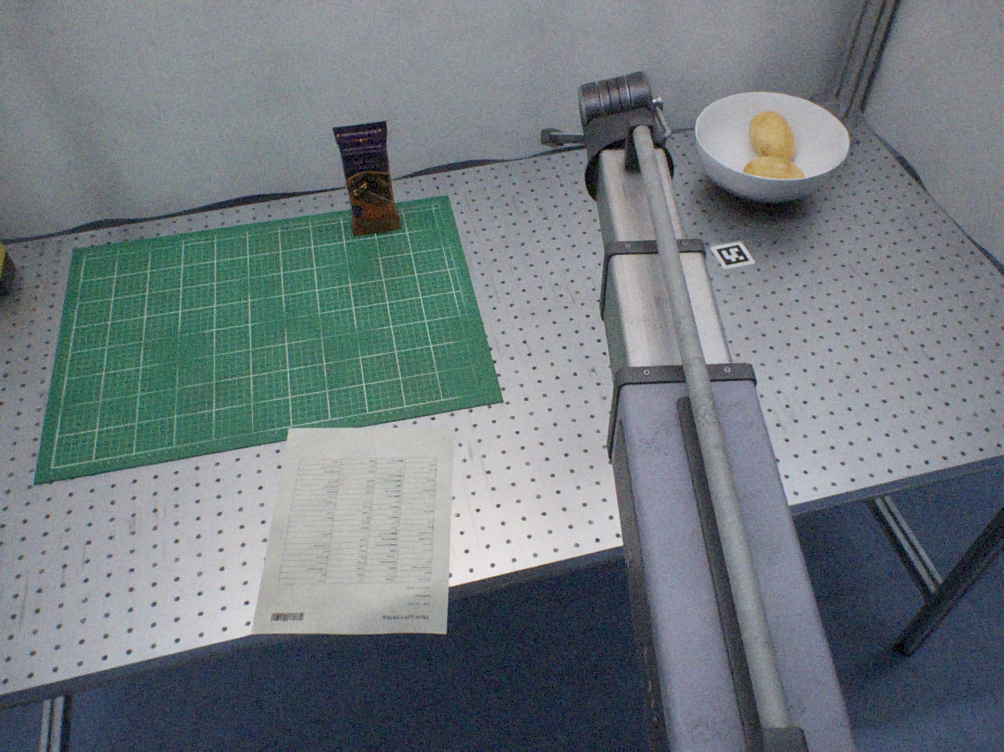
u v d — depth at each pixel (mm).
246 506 1052
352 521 1034
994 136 1255
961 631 1734
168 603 972
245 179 1419
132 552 1021
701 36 1417
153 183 1368
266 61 1266
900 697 1652
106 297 1289
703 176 1458
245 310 1267
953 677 1675
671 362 607
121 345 1225
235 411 1145
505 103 1413
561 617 1766
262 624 953
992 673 1679
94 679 936
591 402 1148
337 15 1232
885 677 1677
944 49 1334
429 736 1619
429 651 1725
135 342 1229
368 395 1159
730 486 497
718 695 449
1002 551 1382
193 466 1092
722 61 1457
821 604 1776
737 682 450
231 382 1178
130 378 1185
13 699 925
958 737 1603
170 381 1181
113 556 1011
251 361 1202
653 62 1432
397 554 1006
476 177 1466
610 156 777
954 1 1290
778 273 1302
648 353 613
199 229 1390
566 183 1452
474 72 1371
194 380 1181
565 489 1061
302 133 1365
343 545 1015
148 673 978
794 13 1433
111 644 942
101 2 1151
